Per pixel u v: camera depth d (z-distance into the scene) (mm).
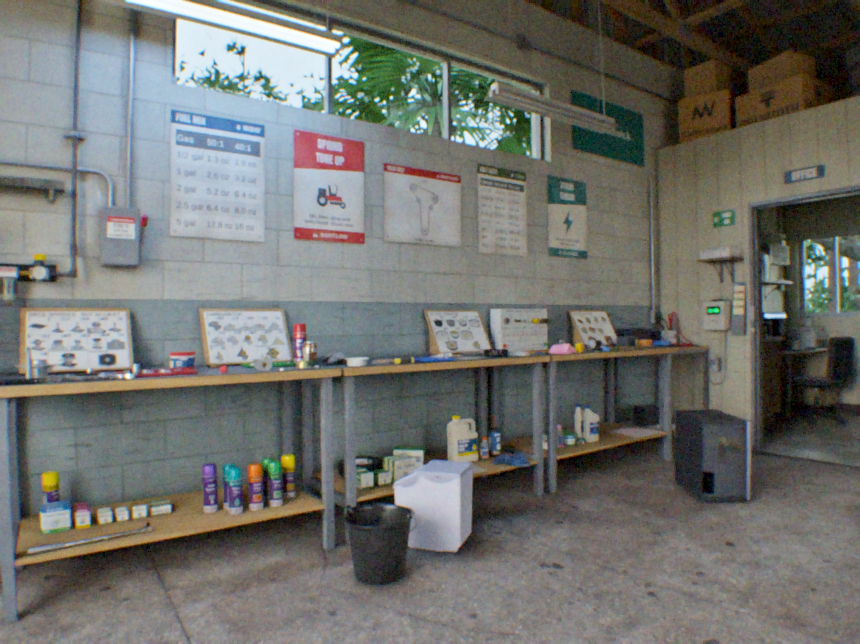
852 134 3913
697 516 3048
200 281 2942
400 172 3646
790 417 5556
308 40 2954
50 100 2548
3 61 2437
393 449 3601
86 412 2631
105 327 2622
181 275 2888
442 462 2835
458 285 3911
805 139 4182
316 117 3322
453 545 2636
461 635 1922
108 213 2602
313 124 3311
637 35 5491
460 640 1890
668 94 5414
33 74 2507
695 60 6133
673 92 5465
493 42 4124
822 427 5396
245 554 2628
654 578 2319
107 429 2681
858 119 3876
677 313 5111
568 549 2654
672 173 5133
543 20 4428
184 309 2895
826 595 2092
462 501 2648
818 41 5857
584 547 2673
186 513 2533
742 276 4613
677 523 2953
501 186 4140
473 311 3949
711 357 4843
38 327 2466
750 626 1907
